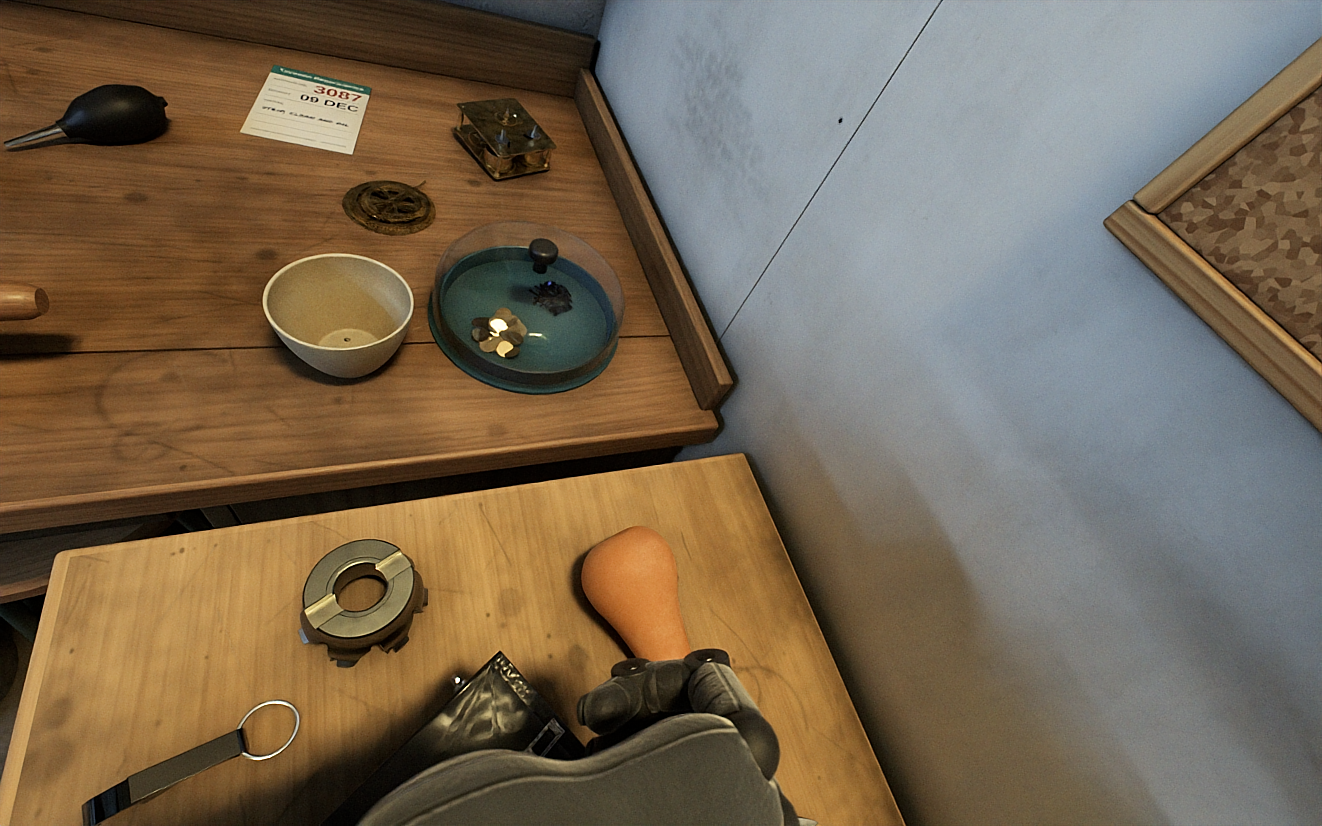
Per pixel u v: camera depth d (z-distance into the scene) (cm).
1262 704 22.6
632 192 67.7
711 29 54.5
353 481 43.1
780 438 49.4
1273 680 22.2
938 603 35.9
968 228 32.4
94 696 28.6
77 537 57.1
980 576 33.2
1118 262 25.9
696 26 56.9
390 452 43.3
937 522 35.6
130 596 31.4
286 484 40.5
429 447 44.6
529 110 78.8
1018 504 30.9
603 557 36.1
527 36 75.6
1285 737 22.0
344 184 58.4
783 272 47.4
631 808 12.2
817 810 36.8
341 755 30.5
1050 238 28.5
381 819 10.9
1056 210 28.1
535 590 39.0
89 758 27.3
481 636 36.1
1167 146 24.0
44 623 29.6
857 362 40.7
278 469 39.8
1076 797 29.2
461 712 24.5
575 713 35.4
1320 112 19.3
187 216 49.6
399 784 22.4
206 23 64.0
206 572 33.2
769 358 50.0
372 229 55.9
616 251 66.9
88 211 46.7
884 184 37.4
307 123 61.8
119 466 36.7
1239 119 20.8
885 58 36.6
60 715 27.8
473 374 49.5
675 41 60.9
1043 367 29.2
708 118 56.1
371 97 68.5
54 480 35.0
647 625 35.5
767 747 14.7
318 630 29.8
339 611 31.1
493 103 68.2
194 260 47.3
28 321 40.0
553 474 60.7
